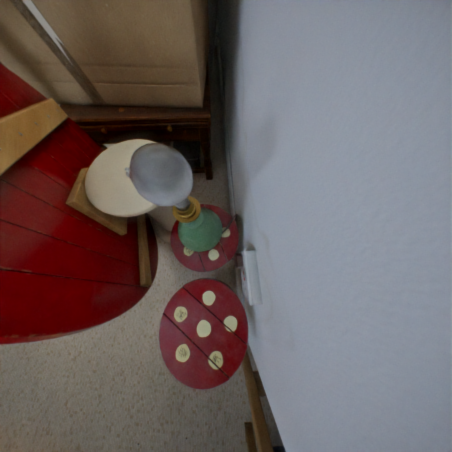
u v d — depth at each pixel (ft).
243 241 1.651
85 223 1.039
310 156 0.440
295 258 0.553
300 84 0.472
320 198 0.406
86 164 1.356
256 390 1.294
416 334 0.219
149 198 0.344
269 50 0.700
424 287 0.208
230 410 1.743
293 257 0.568
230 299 1.212
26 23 1.001
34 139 0.854
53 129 1.050
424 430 0.215
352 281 0.321
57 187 0.934
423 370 0.213
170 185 0.321
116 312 0.977
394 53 0.229
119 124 1.563
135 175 0.305
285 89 0.568
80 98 1.481
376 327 0.275
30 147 0.807
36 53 1.153
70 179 1.075
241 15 1.235
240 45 1.329
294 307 0.578
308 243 0.470
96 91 1.410
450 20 0.175
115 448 1.637
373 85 0.261
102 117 1.489
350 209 0.317
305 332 0.510
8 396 1.781
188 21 0.964
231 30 1.792
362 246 0.295
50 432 1.679
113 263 1.150
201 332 1.133
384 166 0.250
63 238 0.829
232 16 1.675
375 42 0.255
